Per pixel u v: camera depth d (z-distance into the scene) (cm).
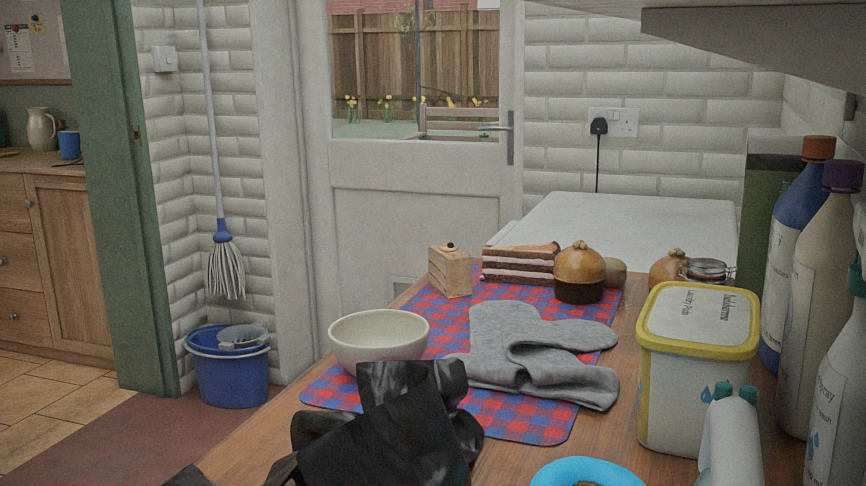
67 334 296.6
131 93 240.3
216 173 255.5
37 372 295.7
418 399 57.6
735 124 198.3
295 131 270.3
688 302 73.4
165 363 268.3
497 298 108.8
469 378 82.0
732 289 76.6
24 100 329.1
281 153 262.7
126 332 271.3
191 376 278.2
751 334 65.3
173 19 253.0
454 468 58.2
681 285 78.5
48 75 318.9
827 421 55.9
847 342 55.5
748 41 28.9
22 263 293.6
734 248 153.7
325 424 63.3
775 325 81.3
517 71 215.7
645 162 209.3
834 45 27.8
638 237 163.3
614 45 203.9
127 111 242.9
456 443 58.9
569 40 207.7
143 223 253.7
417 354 82.0
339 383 82.7
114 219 258.1
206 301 283.1
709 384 63.7
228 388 260.3
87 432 248.7
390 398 62.6
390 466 56.8
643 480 63.7
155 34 245.5
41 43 315.4
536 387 79.4
